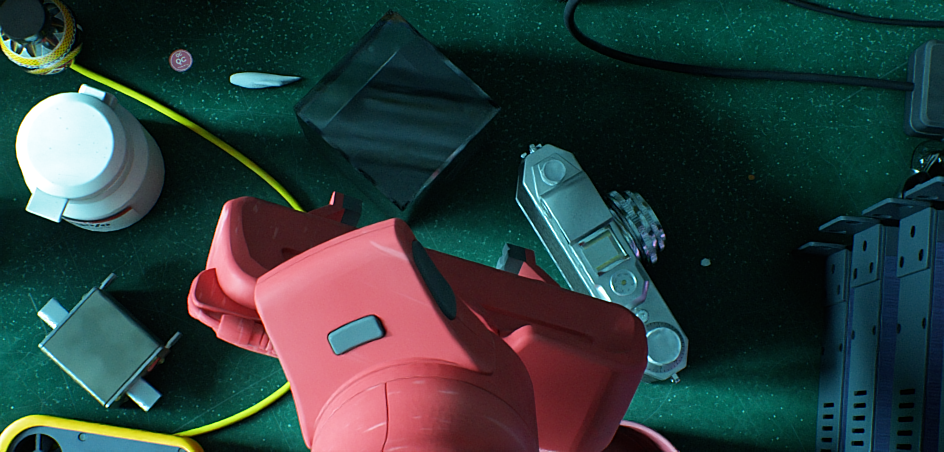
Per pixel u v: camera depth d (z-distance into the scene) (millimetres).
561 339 640
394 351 563
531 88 873
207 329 848
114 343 816
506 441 547
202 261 853
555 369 641
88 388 812
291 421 842
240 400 843
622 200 817
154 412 840
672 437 849
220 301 622
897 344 727
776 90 878
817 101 878
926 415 682
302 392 572
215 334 847
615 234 789
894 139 877
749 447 850
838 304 832
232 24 872
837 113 878
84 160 765
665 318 797
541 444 659
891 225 759
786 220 868
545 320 671
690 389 853
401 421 537
